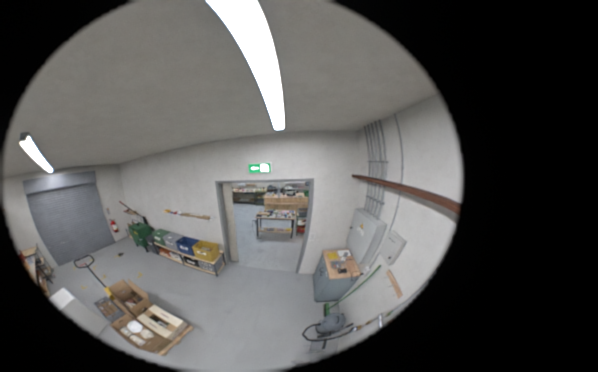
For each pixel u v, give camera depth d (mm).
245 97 671
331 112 810
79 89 220
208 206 2312
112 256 2222
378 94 354
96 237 2400
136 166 3042
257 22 113
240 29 142
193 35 185
